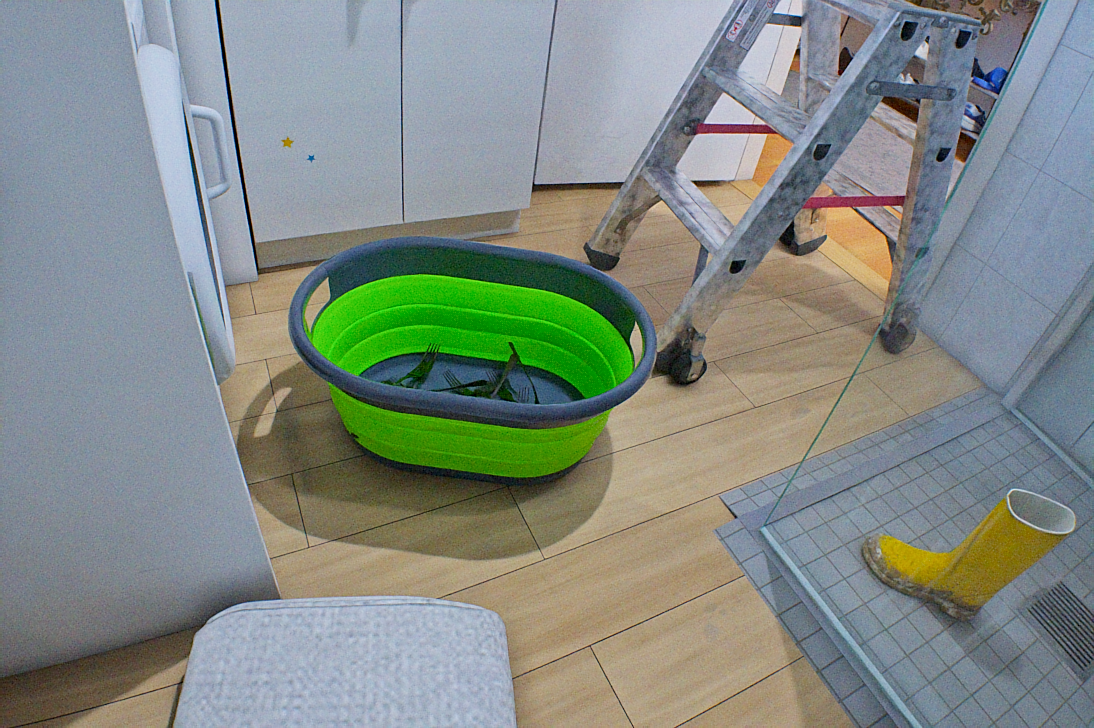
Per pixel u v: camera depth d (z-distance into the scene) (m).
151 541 0.713
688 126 1.459
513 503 1.086
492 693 0.753
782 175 1.138
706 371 1.414
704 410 1.319
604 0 1.621
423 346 1.291
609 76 1.762
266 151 1.279
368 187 1.431
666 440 1.241
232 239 1.364
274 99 1.223
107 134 0.441
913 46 1.033
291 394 1.207
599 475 1.155
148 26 0.917
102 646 0.790
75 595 0.710
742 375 1.419
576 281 1.202
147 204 0.486
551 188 1.989
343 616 0.799
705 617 0.969
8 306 0.480
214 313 0.705
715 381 1.392
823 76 1.462
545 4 1.344
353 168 1.387
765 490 1.171
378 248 1.159
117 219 0.482
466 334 1.279
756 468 1.215
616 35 1.691
